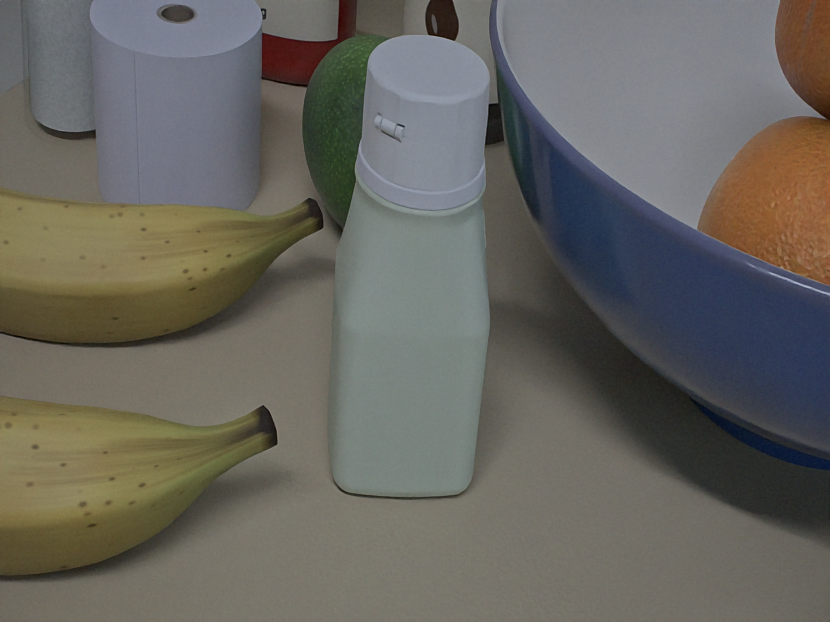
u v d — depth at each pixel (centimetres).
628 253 33.2
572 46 46.9
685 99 49.7
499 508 38.2
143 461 33.2
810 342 30.8
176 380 41.1
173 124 45.7
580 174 33.5
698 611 36.0
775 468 41.0
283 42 56.2
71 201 40.9
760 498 39.9
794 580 37.4
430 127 32.7
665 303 33.0
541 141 34.9
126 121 45.9
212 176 47.1
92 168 50.2
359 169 34.6
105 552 33.7
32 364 41.0
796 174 36.8
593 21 47.8
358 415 36.3
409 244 34.1
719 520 38.9
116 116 46.1
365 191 34.3
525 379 43.1
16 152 50.5
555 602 35.6
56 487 32.4
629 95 48.6
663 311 33.2
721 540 38.2
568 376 43.4
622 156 47.3
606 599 35.9
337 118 45.2
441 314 35.0
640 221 32.2
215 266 40.9
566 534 37.7
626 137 47.8
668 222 31.6
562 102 46.0
